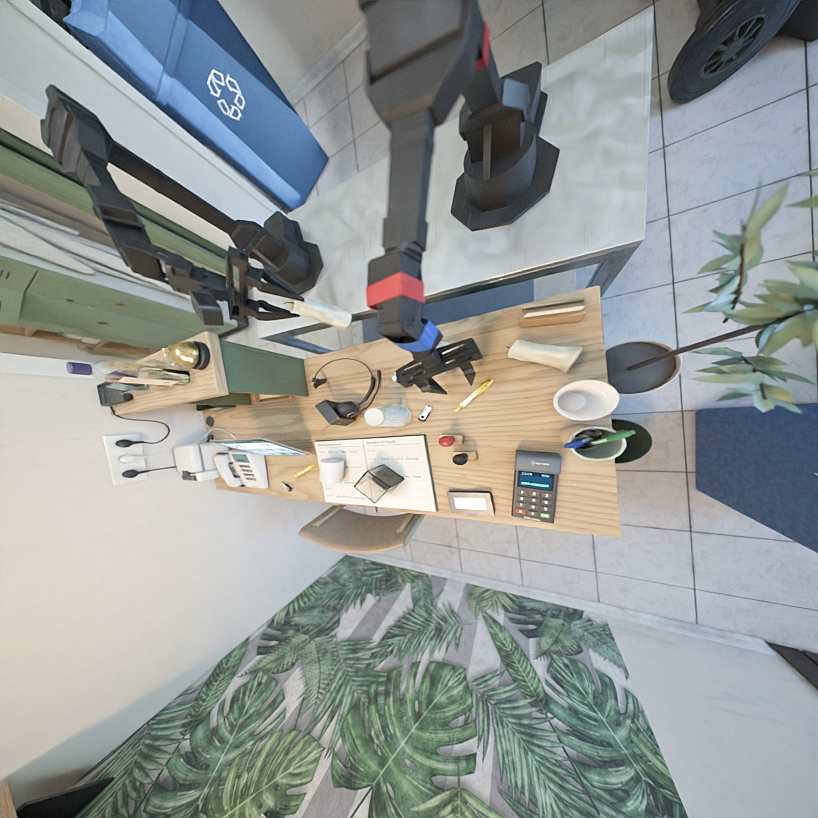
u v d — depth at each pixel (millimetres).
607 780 594
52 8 1527
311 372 715
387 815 567
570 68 430
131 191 942
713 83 780
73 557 694
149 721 790
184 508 928
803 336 220
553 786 591
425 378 402
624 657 877
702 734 663
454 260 552
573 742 666
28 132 741
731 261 261
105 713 718
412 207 244
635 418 979
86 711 689
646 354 778
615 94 409
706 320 864
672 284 892
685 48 707
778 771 589
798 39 721
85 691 691
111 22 835
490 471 520
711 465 825
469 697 789
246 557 1110
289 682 877
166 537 875
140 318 1620
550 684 809
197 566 946
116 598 758
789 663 816
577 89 429
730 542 899
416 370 418
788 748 625
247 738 727
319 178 1512
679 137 845
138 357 2597
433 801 582
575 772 611
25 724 608
